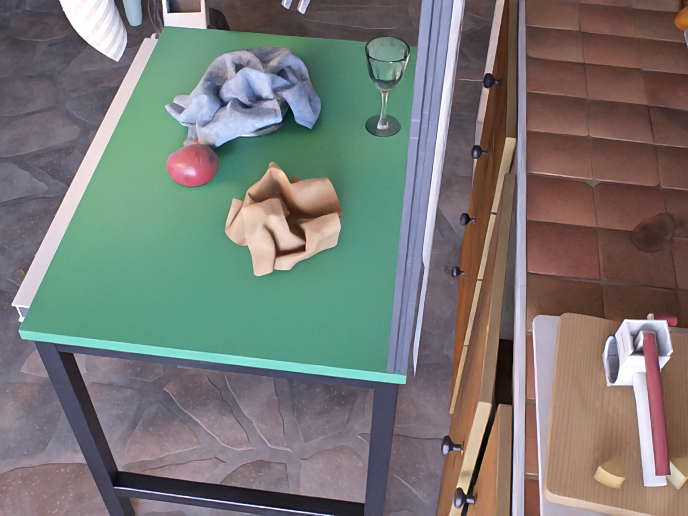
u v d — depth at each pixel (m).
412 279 1.085
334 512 1.658
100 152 1.574
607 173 1.289
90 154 1.570
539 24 1.562
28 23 3.180
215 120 1.514
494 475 1.004
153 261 1.390
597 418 0.968
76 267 1.379
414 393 2.103
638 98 1.417
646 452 0.907
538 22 1.567
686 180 1.282
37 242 2.426
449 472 1.559
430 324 2.248
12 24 3.175
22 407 2.056
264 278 1.370
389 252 1.412
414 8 3.282
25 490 1.909
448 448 1.216
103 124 1.629
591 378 1.005
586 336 1.046
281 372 1.300
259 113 1.519
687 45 1.498
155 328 1.299
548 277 1.147
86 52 3.059
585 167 1.298
